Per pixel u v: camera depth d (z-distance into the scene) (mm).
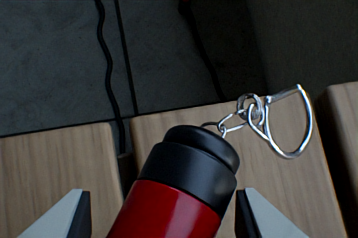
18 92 949
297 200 182
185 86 981
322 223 180
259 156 185
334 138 194
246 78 996
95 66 976
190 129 124
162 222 113
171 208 114
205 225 116
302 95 145
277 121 189
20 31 982
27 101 946
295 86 142
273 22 900
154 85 977
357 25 618
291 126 189
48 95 953
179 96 975
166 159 120
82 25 997
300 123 190
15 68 961
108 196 177
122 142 930
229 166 125
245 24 1028
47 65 968
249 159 185
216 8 1032
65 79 964
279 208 181
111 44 991
